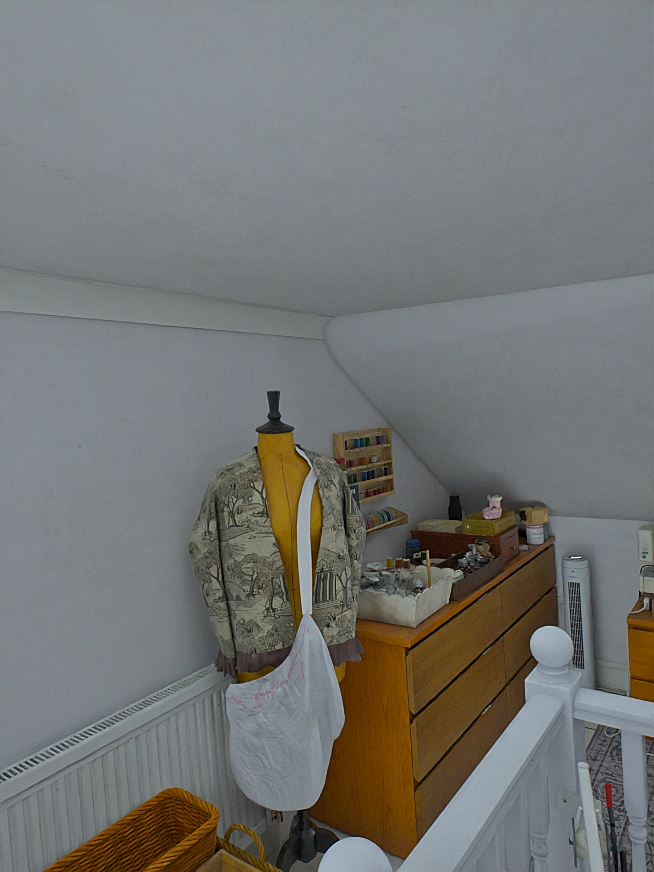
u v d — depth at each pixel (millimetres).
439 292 1951
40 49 591
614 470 2621
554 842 1191
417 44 626
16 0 522
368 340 2350
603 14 598
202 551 1729
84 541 1589
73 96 679
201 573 1750
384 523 2598
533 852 1107
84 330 1607
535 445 2633
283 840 2149
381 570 2302
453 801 886
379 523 2588
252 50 617
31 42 580
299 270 1586
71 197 976
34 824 1370
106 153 827
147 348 1767
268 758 1685
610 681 3091
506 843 1015
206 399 1945
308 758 1621
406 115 778
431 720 2027
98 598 1617
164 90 680
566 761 1164
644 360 1962
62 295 1532
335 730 1668
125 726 1556
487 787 908
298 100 722
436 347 2228
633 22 614
